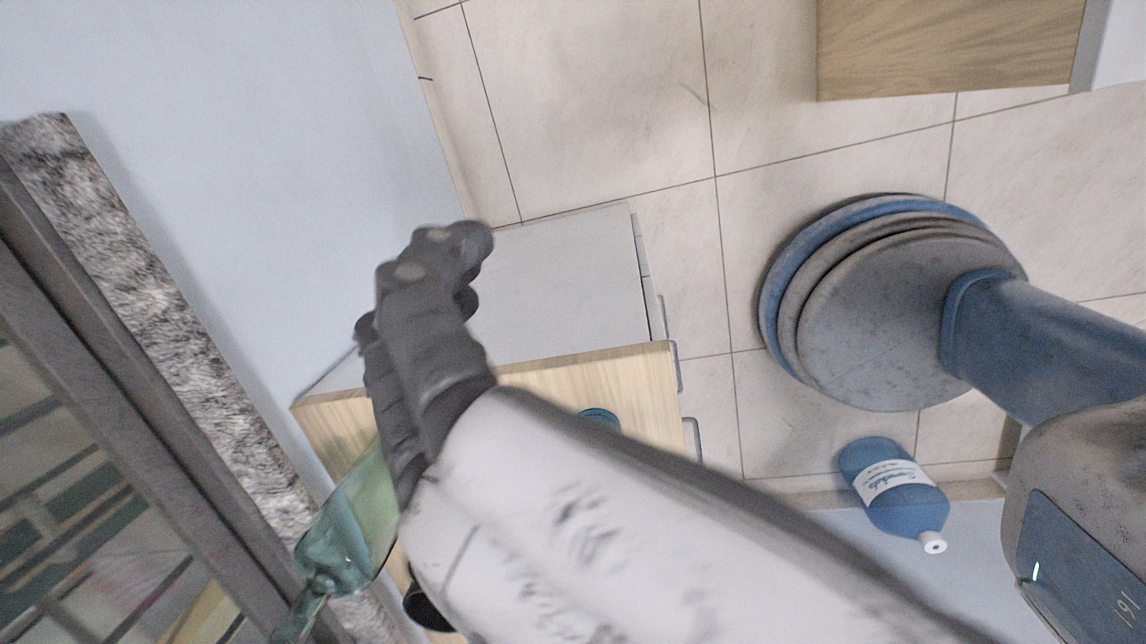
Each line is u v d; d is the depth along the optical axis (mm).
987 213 1204
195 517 521
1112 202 1155
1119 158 1111
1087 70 484
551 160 1288
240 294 542
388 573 700
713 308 1427
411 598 632
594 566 68
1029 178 1155
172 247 473
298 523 560
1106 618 519
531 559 75
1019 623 1191
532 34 1155
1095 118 1081
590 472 73
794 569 62
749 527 66
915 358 1122
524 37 1160
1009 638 1168
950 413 1484
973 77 637
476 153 1307
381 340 142
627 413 502
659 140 1228
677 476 73
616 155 1260
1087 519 524
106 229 402
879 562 66
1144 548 468
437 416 86
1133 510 485
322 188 721
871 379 1163
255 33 638
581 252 914
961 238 987
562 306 659
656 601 64
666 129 1214
